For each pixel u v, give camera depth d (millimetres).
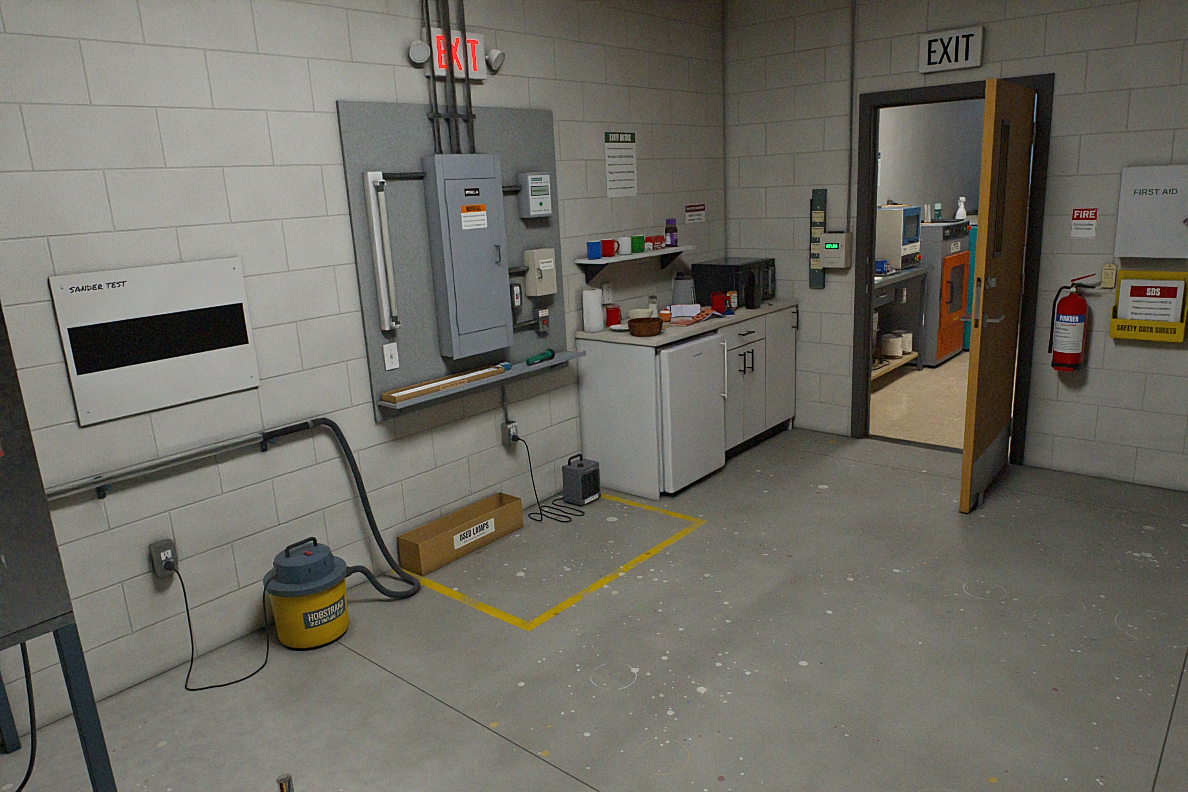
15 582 1675
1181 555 3530
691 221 5295
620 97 4612
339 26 3254
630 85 4665
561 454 4610
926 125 8268
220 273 3004
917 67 4589
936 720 2560
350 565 3619
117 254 2743
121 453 2832
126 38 2679
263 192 3104
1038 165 4297
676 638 3103
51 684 2748
